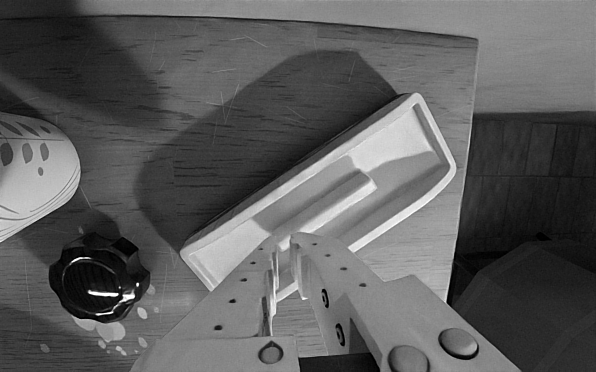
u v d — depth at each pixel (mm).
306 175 136
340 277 82
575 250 749
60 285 142
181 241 171
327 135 168
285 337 54
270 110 161
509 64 224
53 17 140
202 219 170
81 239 141
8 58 139
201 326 65
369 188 140
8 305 167
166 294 177
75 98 148
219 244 154
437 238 190
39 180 120
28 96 145
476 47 166
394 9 135
